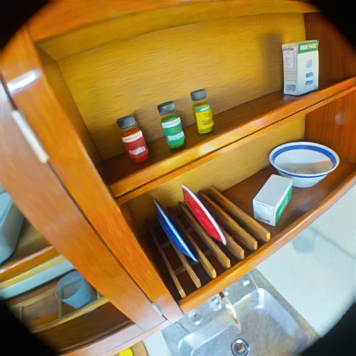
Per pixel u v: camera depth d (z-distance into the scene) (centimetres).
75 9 13.4
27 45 12.9
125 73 42.4
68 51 31.6
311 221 50.7
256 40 52.7
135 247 26.3
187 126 54.1
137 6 15.2
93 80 40.2
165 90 47.9
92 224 22.1
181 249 43.1
